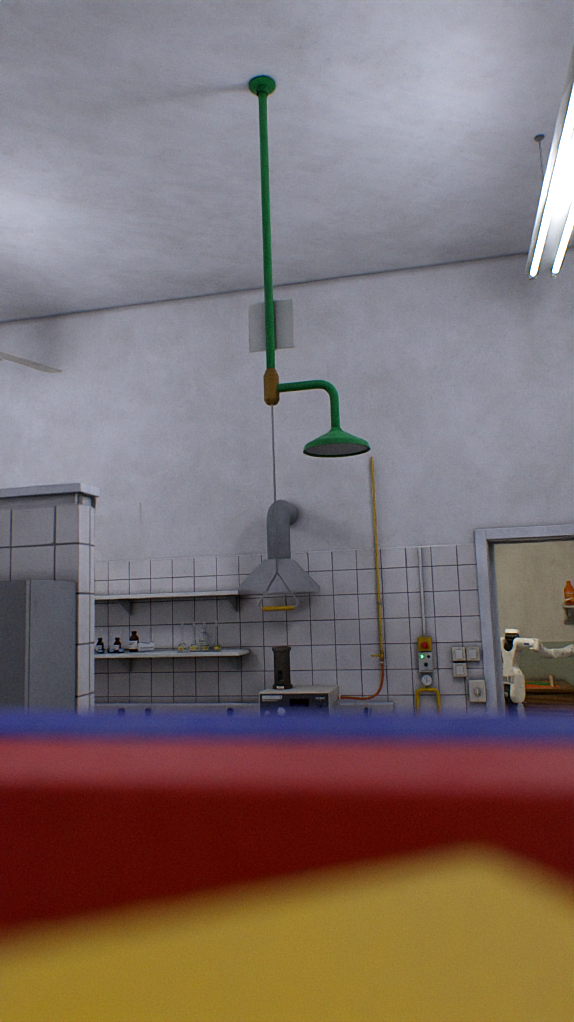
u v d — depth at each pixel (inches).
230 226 158.53
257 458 184.34
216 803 6.96
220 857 6.89
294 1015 2.95
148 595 176.80
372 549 174.70
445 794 6.52
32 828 7.35
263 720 10.69
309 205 151.24
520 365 172.49
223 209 151.68
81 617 85.62
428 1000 3.03
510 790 6.44
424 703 167.57
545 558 303.90
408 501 174.45
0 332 206.19
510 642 263.17
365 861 6.59
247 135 128.15
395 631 171.05
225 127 125.83
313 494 179.91
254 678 177.19
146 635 184.80
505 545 308.14
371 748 8.37
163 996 3.13
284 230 160.97
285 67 112.28
